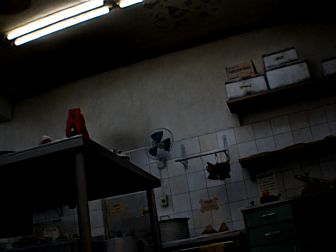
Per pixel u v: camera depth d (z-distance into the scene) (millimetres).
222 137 4482
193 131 4608
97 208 4675
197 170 4462
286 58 4208
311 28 4546
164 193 4495
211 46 4854
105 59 4915
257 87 4209
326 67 4066
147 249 3752
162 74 4935
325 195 3608
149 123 4796
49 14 3927
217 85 4685
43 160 1492
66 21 4031
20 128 5341
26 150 1378
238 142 4419
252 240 3514
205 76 4762
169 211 4419
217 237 3600
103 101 5069
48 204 2187
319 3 4369
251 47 4698
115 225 4545
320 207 3938
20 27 4016
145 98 4907
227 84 4306
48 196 2040
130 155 4748
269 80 4186
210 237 3618
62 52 4616
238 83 4277
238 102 4268
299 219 3967
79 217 1276
